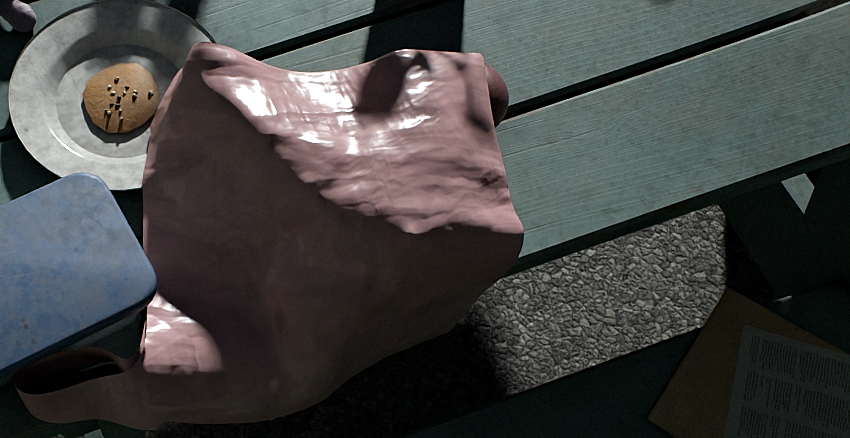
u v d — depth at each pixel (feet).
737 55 2.791
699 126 2.708
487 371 4.962
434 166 2.347
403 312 2.512
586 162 2.671
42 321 2.276
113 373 2.463
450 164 2.362
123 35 2.810
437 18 2.857
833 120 2.705
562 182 2.649
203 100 2.452
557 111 2.733
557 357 4.985
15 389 2.451
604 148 2.687
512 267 2.585
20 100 2.701
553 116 2.727
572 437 3.378
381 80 2.483
